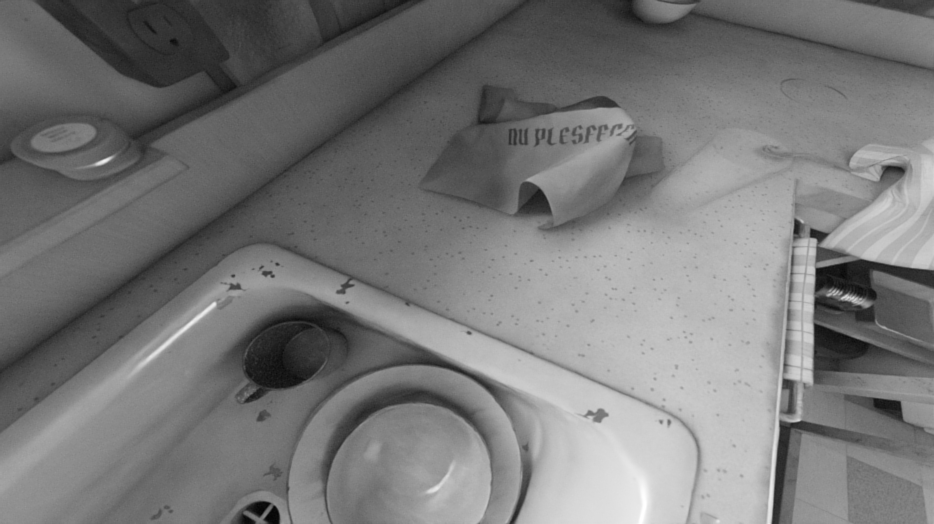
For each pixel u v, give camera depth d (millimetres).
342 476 293
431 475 320
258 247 290
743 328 293
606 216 354
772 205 381
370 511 291
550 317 286
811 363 296
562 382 246
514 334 275
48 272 222
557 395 241
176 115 253
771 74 552
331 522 257
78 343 248
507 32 569
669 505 209
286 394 361
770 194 391
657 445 227
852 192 403
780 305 308
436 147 395
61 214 167
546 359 266
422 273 301
